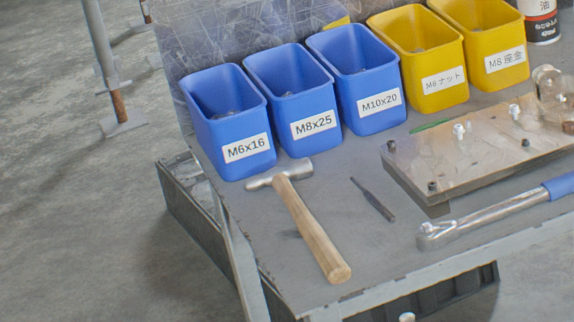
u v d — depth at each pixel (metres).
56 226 3.874
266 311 2.442
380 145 2.065
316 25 2.335
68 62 5.020
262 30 2.302
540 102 2.087
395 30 2.365
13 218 3.966
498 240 1.838
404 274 1.801
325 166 2.119
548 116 2.051
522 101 2.112
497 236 1.845
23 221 3.937
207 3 2.253
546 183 1.895
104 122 4.458
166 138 4.278
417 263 1.820
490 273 3.217
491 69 2.226
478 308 3.142
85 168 4.185
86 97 4.690
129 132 4.367
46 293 3.545
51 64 5.033
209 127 2.089
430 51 2.171
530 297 3.143
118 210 3.898
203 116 2.098
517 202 1.878
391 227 1.917
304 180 2.090
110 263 3.631
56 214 3.942
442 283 3.164
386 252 1.859
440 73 2.193
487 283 3.214
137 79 4.754
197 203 3.532
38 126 4.539
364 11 2.360
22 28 5.450
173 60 2.261
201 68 2.283
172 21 2.240
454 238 1.854
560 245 3.319
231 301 3.358
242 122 2.094
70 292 3.529
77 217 3.902
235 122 2.090
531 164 1.948
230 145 2.098
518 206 1.877
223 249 3.391
